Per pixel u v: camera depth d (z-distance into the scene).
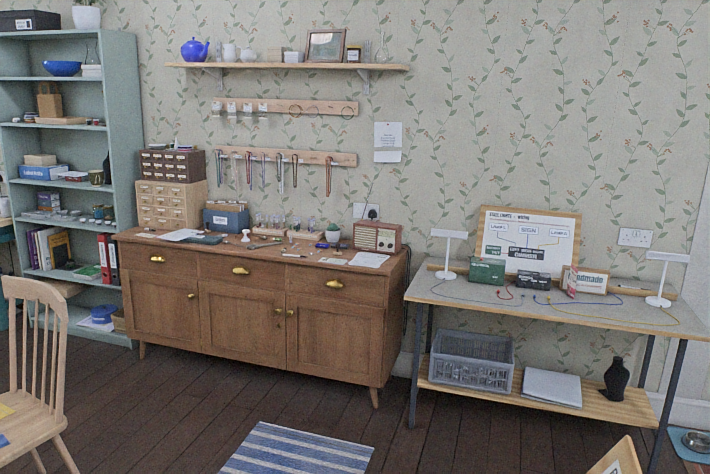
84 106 3.158
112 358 3.094
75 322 3.368
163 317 2.889
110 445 2.337
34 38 3.055
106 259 3.083
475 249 2.527
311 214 2.912
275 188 2.937
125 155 2.962
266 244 2.704
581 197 2.458
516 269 2.454
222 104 2.879
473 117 2.511
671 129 2.266
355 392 2.826
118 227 2.977
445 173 2.625
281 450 2.343
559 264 2.409
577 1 2.246
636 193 2.379
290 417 2.593
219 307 2.751
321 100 2.719
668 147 2.288
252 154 2.905
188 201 2.897
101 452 2.288
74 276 3.218
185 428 2.479
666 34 2.176
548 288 2.293
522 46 2.362
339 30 2.484
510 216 2.517
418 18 2.466
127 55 2.882
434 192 2.668
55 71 2.893
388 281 2.428
